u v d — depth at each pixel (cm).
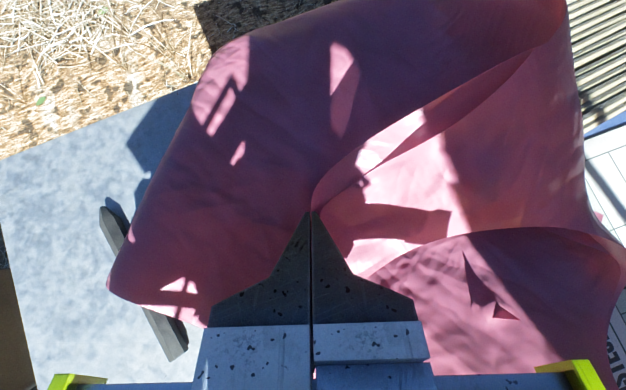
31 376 77.4
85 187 18.7
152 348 16.8
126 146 19.1
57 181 18.8
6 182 18.9
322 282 10.7
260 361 8.6
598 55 15.4
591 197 17.3
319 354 8.7
